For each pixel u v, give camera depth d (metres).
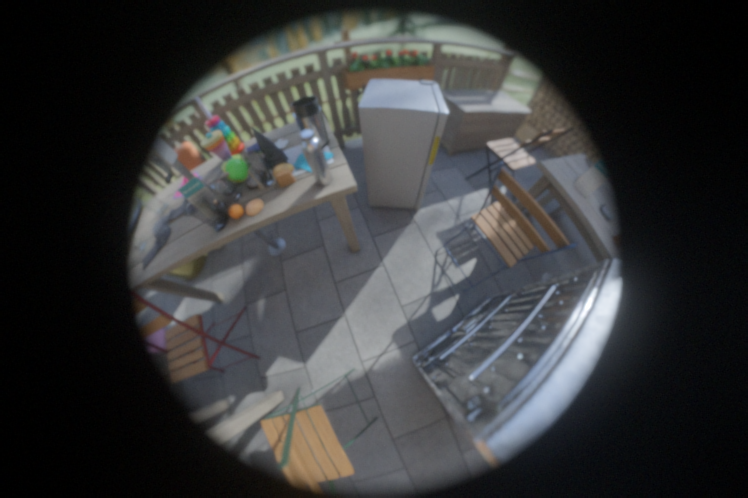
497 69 1.301
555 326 0.370
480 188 1.558
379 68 1.058
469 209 1.462
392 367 1.024
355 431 0.861
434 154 0.918
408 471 0.729
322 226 1.442
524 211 1.447
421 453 0.780
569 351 0.252
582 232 0.640
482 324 0.812
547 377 0.245
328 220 1.462
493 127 1.491
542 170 0.710
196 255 0.578
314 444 0.516
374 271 1.278
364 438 0.841
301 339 1.105
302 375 1.010
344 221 0.916
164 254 0.564
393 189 1.256
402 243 1.355
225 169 0.561
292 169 0.647
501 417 0.242
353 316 1.161
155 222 0.651
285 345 1.088
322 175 0.589
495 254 1.224
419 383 0.975
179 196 0.706
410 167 1.037
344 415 0.906
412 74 1.151
